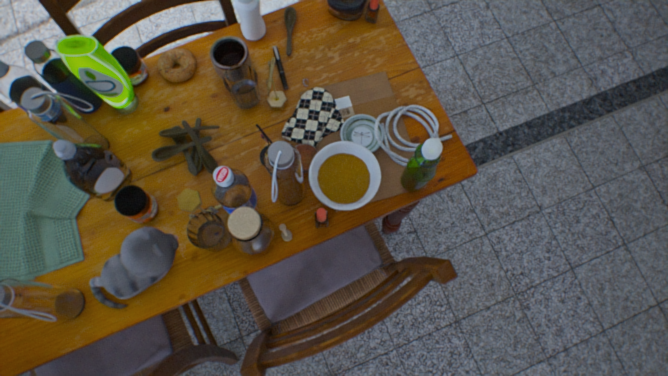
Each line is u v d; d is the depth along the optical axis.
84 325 0.931
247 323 1.688
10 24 2.010
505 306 1.725
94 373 1.153
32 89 0.807
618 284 1.756
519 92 1.971
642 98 1.978
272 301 1.219
